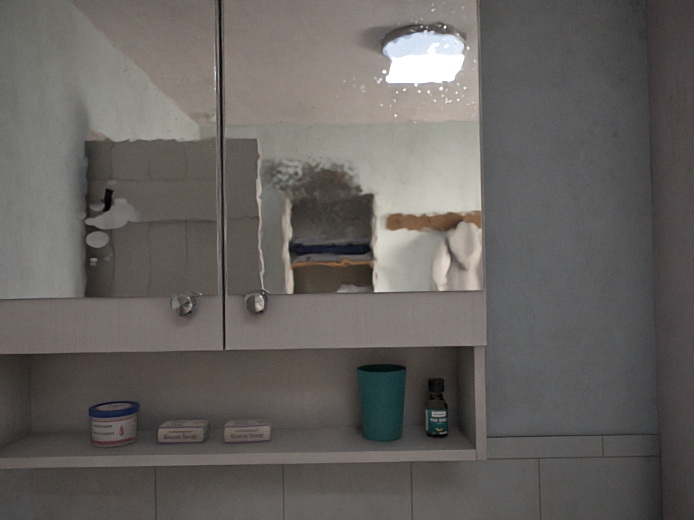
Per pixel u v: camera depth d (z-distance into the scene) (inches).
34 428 35.86
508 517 35.66
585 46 36.56
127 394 35.89
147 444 32.93
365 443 32.38
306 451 31.12
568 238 36.32
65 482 35.75
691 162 32.05
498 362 36.17
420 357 35.91
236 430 32.77
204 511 35.70
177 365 35.92
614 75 36.52
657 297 35.83
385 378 32.42
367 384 32.73
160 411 35.87
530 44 36.57
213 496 35.72
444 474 35.72
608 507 35.67
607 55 36.55
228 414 35.86
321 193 30.32
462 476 35.72
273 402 35.87
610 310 36.23
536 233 36.33
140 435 34.81
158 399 35.88
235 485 35.73
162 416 35.86
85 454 31.28
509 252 36.31
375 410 32.60
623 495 35.68
